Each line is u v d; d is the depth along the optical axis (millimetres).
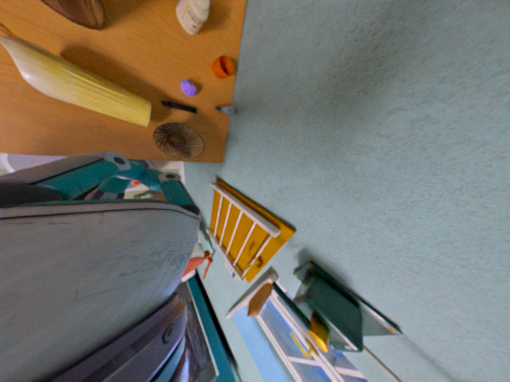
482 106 112
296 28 209
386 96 152
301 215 278
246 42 292
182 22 221
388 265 183
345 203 208
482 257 127
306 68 210
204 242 1058
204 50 268
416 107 137
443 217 139
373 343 221
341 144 195
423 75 130
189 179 990
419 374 183
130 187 815
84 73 167
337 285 239
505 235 116
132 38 204
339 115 190
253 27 270
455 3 111
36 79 146
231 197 435
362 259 207
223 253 610
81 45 180
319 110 208
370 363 232
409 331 181
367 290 211
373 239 190
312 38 195
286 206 305
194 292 1470
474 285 133
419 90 134
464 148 122
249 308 203
